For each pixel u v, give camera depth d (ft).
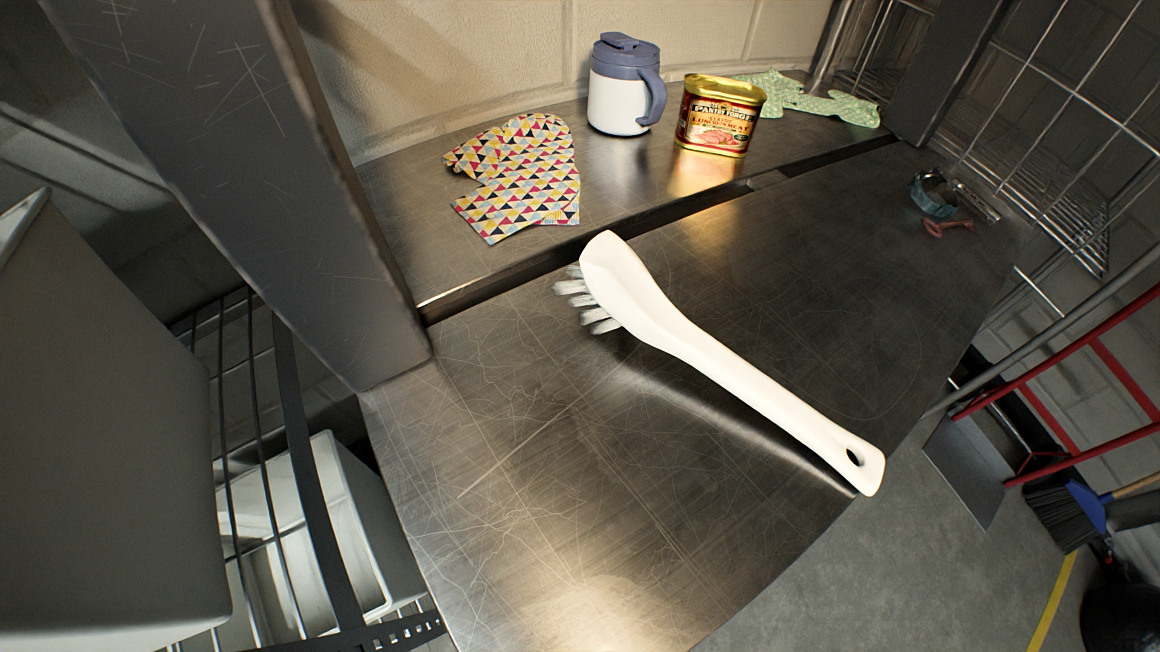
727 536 0.710
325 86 1.152
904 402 0.872
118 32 0.199
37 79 0.513
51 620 0.300
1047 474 2.614
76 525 0.437
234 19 0.265
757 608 2.648
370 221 0.641
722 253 1.148
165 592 0.587
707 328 0.991
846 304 1.054
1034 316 2.936
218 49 0.276
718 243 1.172
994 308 3.177
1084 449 2.645
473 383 0.892
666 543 0.705
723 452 0.810
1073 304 2.500
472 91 1.502
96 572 0.436
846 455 0.749
